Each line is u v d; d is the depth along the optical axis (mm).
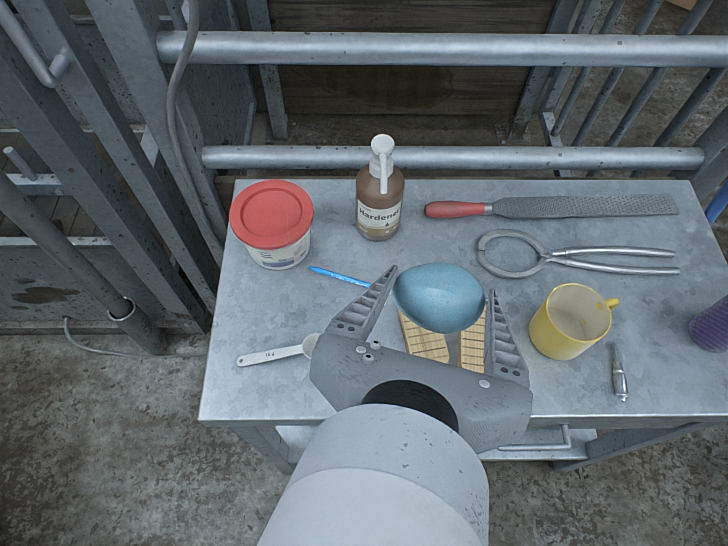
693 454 1360
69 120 794
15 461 1318
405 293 380
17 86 683
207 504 1274
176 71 632
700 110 2076
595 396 651
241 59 660
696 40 661
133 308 1250
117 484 1294
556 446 727
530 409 240
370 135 1965
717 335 653
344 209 803
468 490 164
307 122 1996
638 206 808
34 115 729
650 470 1337
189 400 1410
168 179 1002
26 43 565
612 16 1311
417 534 137
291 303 713
